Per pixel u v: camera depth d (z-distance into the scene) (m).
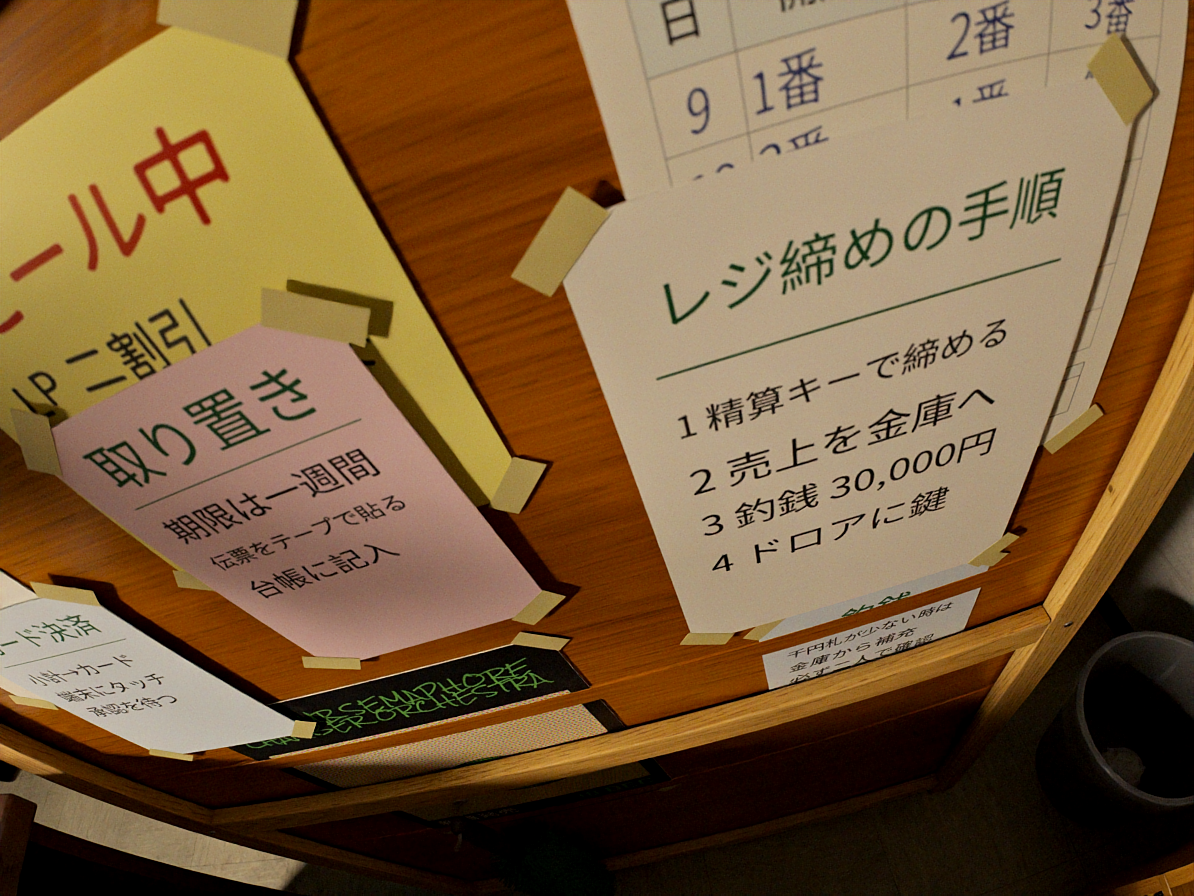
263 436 0.217
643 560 0.316
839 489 0.289
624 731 0.485
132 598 0.284
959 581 0.390
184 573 0.272
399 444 0.229
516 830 0.720
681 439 0.249
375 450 0.230
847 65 0.155
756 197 0.178
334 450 0.227
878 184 0.179
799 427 0.253
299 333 0.189
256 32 0.130
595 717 0.464
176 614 0.298
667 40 0.147
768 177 0.174
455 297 0.194
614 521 0.289
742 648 0.409
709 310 0.205
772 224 0.185
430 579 0.295
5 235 0.150
